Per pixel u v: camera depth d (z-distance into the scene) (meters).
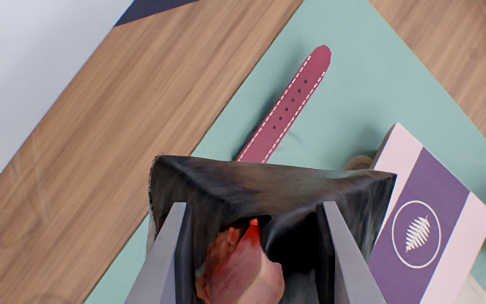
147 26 0.548
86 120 0.528
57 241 0.510
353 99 0.558
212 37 0.553
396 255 0.491
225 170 0.228
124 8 0.131
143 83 0.539
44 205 0.513
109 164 0.525
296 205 0.192
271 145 0.531
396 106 0.561
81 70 0.535
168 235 0.174
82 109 0.529
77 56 0.124
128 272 0.511
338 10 0.569
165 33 0.549
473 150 0.564
